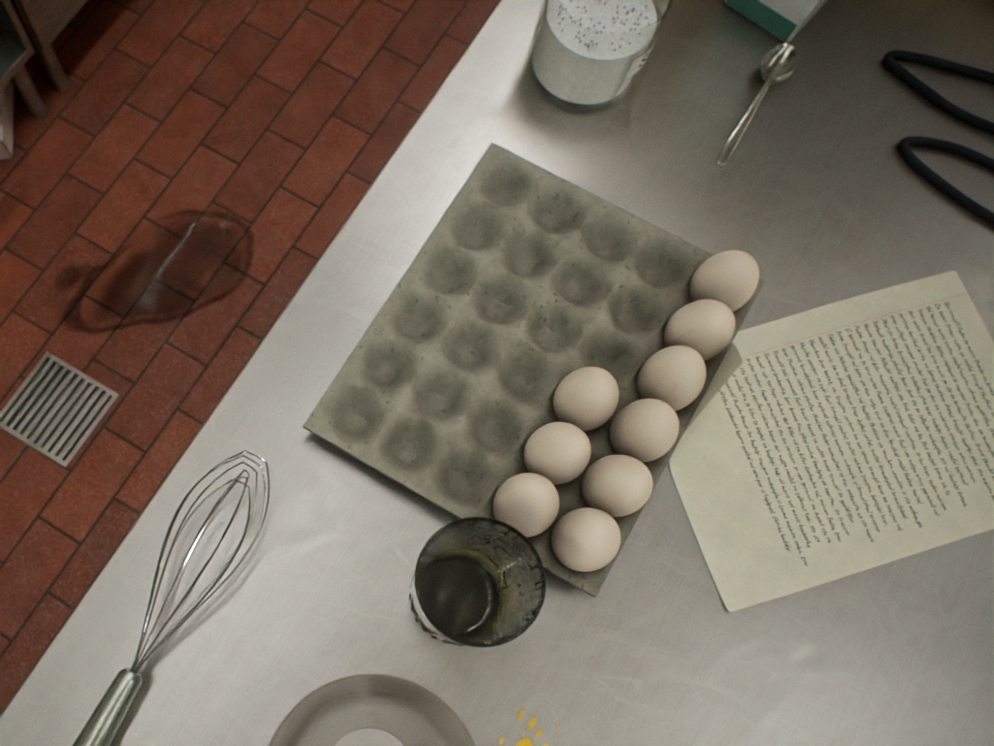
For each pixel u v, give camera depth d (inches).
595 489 18.77
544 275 21.26
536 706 19.21
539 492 18.02
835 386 21.30
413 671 19.41
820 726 19.12
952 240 22.46
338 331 21.68
